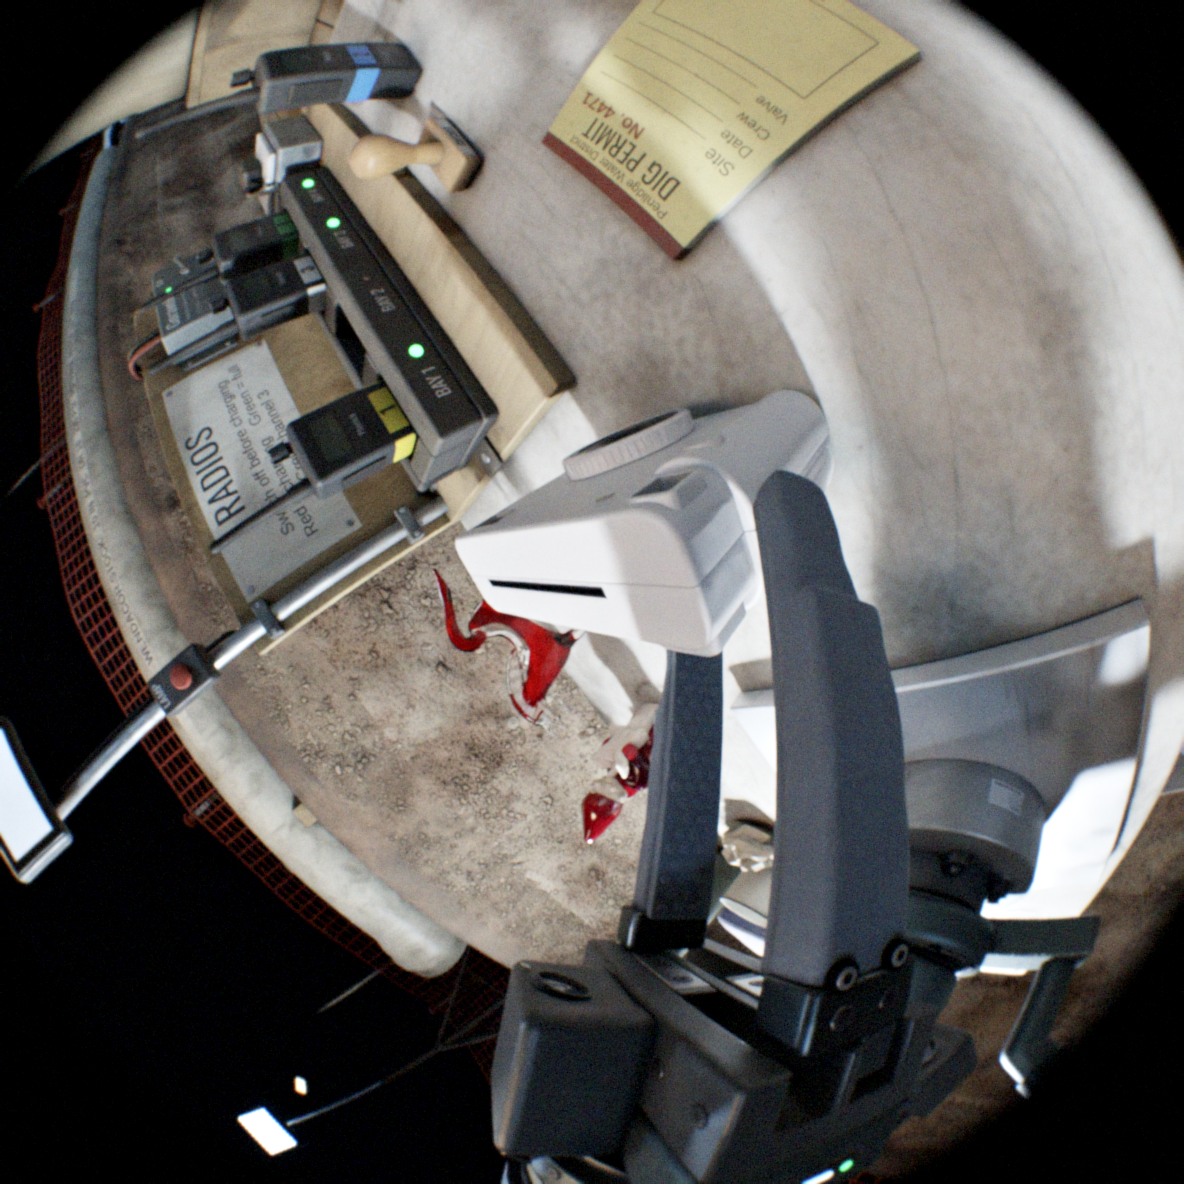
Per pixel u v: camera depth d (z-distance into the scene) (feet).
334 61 0.231
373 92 0.368
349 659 2.878
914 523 0.440
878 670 0.175
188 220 2.081
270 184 0.645
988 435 0.302
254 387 1.106
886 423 0.403
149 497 2.122
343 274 0.706
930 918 0.307
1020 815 0.315
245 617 1.020
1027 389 0.233
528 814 3.288
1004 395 0.261
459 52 0.309
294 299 0.738
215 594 2.414
